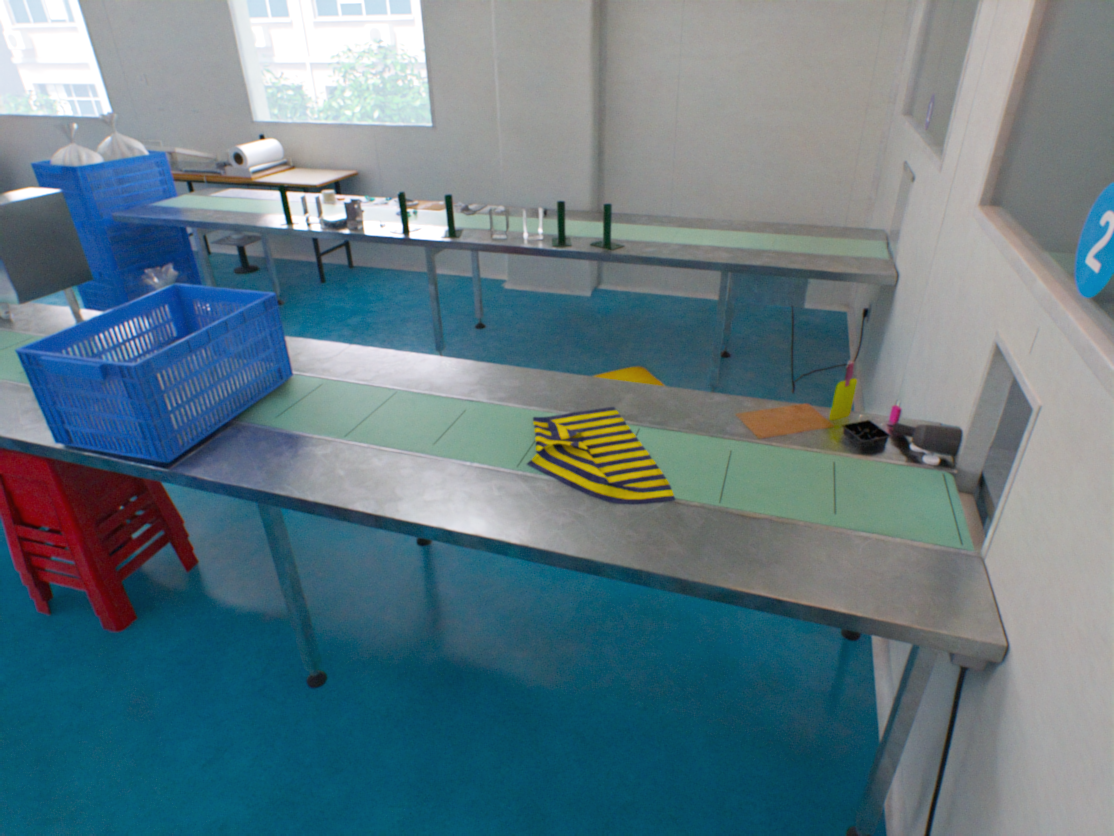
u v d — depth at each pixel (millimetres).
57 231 2539
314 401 2041
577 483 1651
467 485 1654
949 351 1938
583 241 3525
